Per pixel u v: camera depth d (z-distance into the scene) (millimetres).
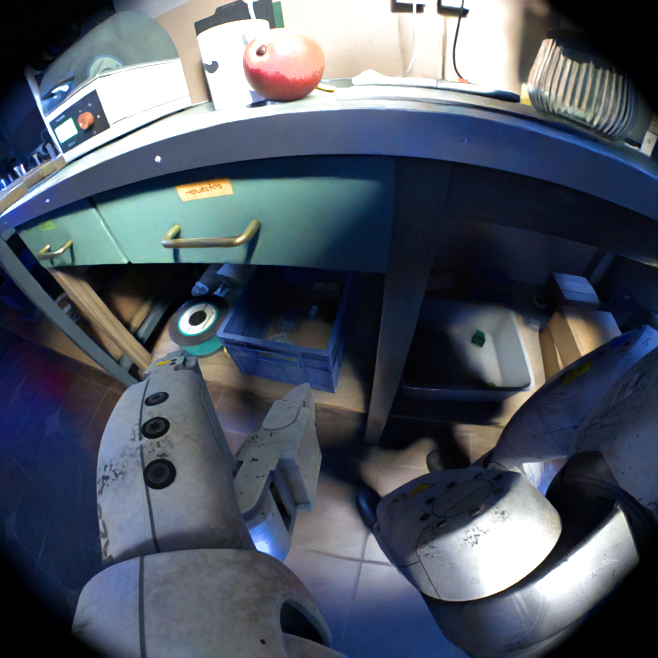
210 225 243
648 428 60
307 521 652
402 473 712
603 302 746
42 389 992
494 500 105
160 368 119
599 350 195
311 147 157
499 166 134
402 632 422
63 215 260
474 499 117
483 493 118
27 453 764
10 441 794
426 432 780
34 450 777
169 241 227
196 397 83
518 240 742
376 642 412
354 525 635
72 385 1001
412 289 277
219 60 190
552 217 178
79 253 321
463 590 80
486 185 180
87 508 650
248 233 217
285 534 67
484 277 780
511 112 136
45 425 861
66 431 845
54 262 359
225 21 327
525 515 91
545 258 753
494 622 64
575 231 178
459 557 90
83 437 831
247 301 661
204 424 74
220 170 194
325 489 707
